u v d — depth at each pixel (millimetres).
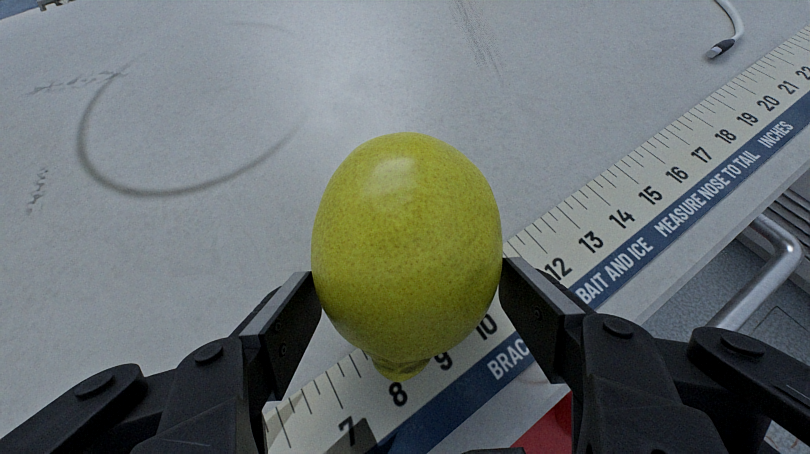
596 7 220
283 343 70
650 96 175
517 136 166
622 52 195
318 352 120
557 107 175
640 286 125
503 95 182
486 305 77
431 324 68
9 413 115
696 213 137
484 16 222
